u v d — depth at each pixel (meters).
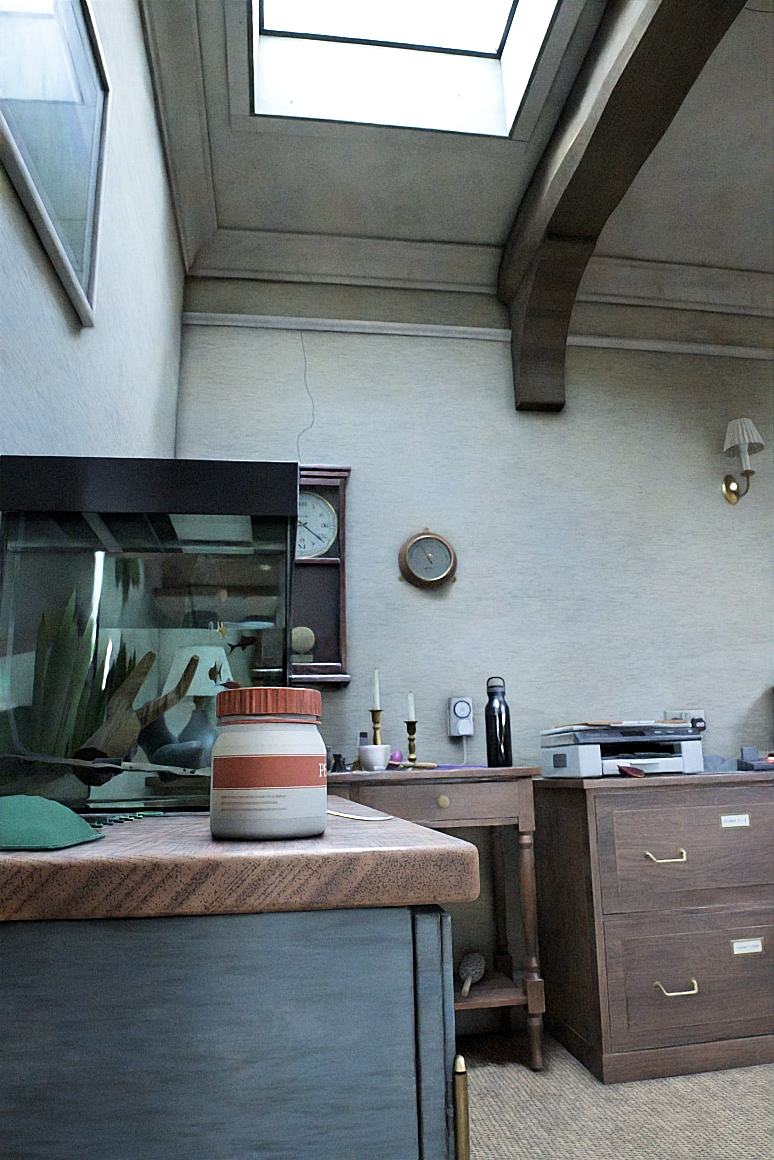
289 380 2.779
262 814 0.451
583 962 2.063
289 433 2.731
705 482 2.932
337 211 2.695
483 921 2.436
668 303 3.090
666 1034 1.955
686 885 2.054
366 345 2.857
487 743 2.233
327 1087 0.376
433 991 0.395
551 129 2.354
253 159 2.443
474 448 2.822
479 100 2.378
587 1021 2.027
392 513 2.716
